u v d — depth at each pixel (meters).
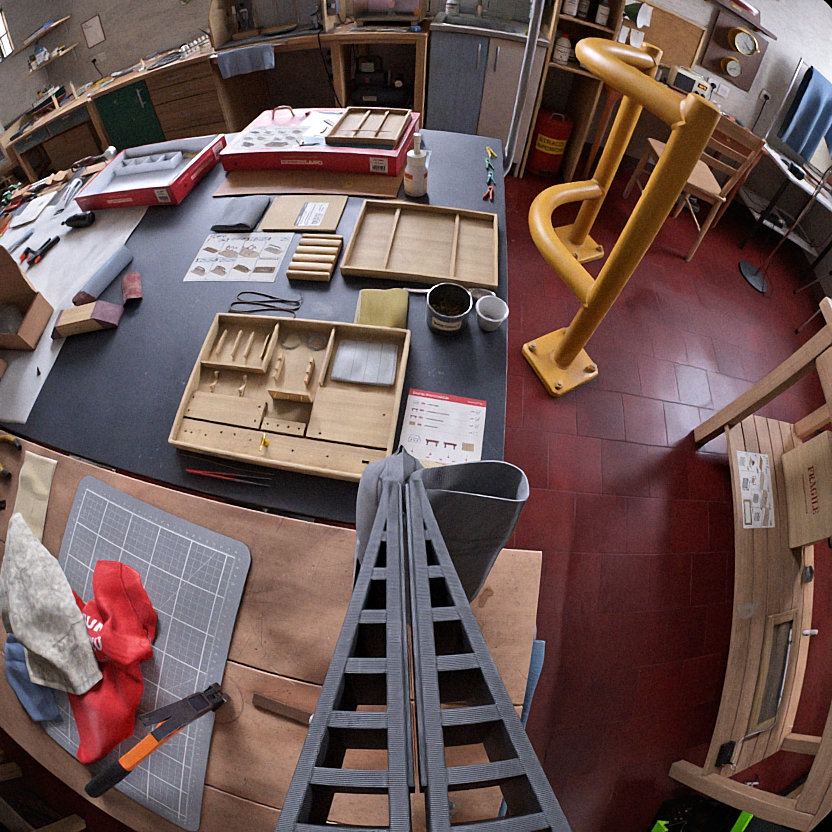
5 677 0.273
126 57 1.438
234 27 1.242
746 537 0.957
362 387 0.517
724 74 1.170
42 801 0.453
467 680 0.070
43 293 0.609
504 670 0.363
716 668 0.936
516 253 1.668
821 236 1.616
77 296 0.563
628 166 2.103
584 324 1.156
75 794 0.570
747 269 1.768
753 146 0.983
